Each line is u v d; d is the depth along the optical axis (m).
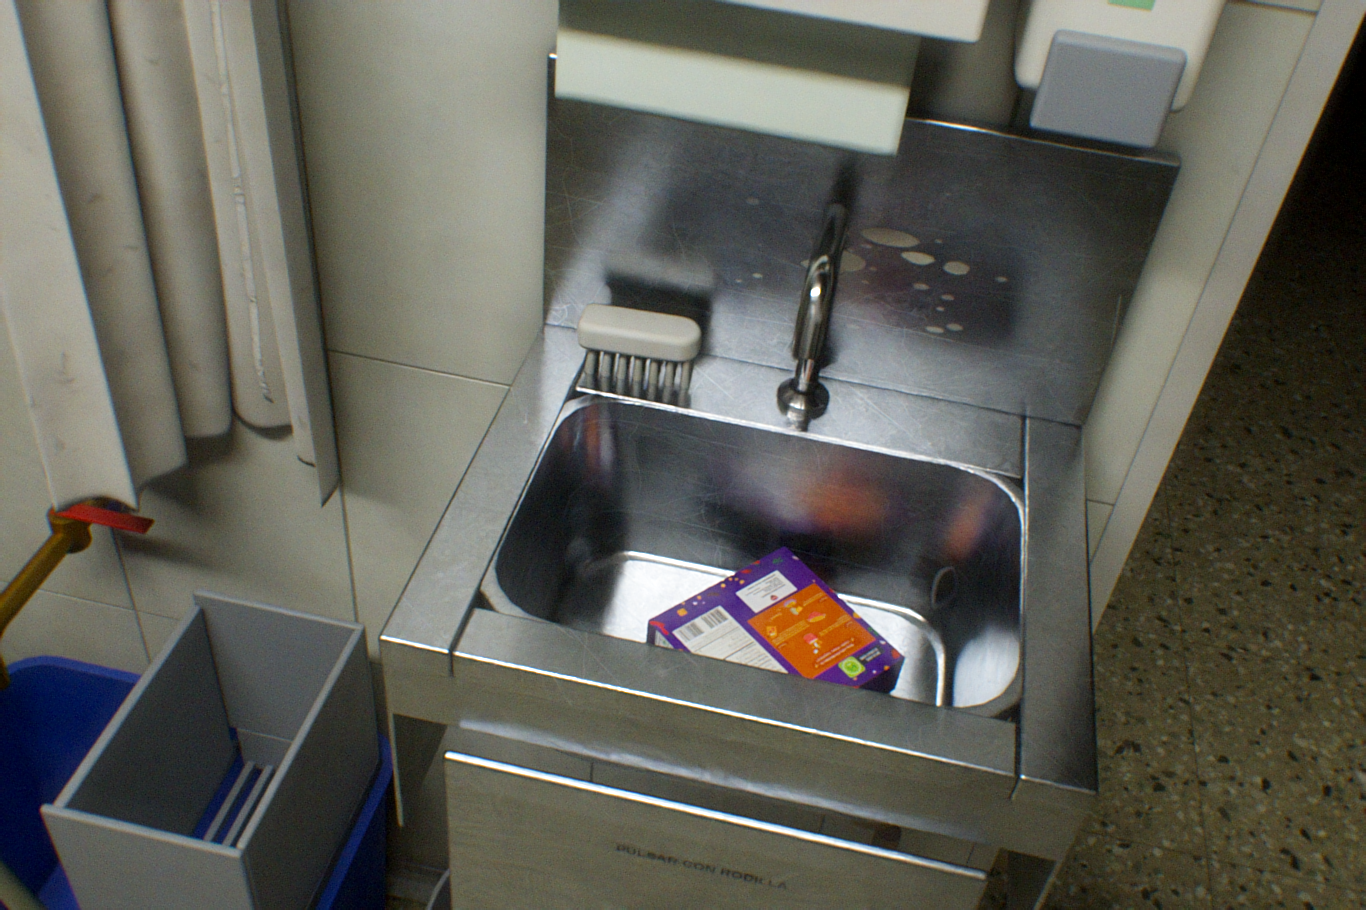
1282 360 2.669
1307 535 2.261
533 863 0.862
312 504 1.219
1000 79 0.837
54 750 1.440
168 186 0.962
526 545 0.880
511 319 1.036
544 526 0.917
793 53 0.755
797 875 0.811
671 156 0.901
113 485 1.043
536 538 0.901
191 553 1.300
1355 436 2.494
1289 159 0.831
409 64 0.912
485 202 0.972
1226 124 0.827
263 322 1.055
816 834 0.788
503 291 1.021
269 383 1.105
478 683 0.771
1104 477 1.021
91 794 1.068
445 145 0.948
